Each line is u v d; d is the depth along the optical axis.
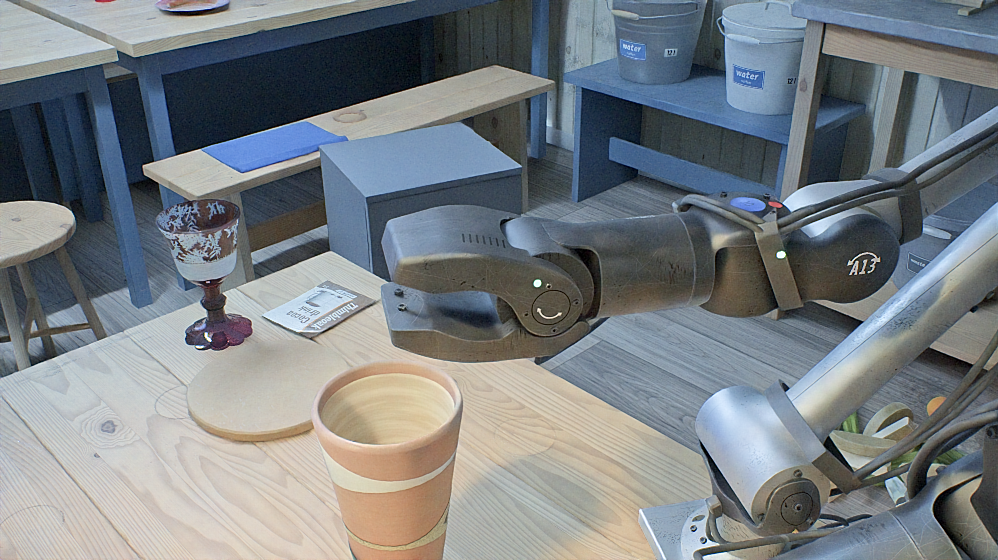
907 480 0.443
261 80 3.556
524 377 1.066
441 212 0.612
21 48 2.320
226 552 0.830
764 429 0.723
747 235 0.608
